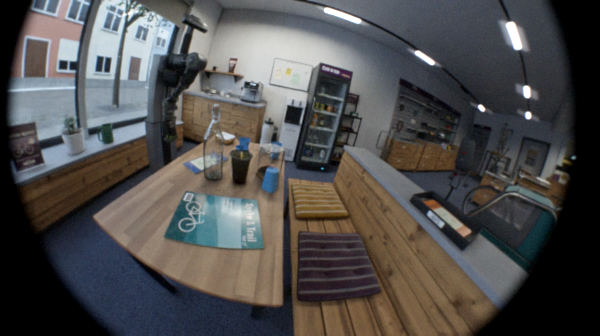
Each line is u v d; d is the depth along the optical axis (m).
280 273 0.207
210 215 0.327
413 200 0.386
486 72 1.129
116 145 0.645
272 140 2.456
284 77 2.566
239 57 2.473
